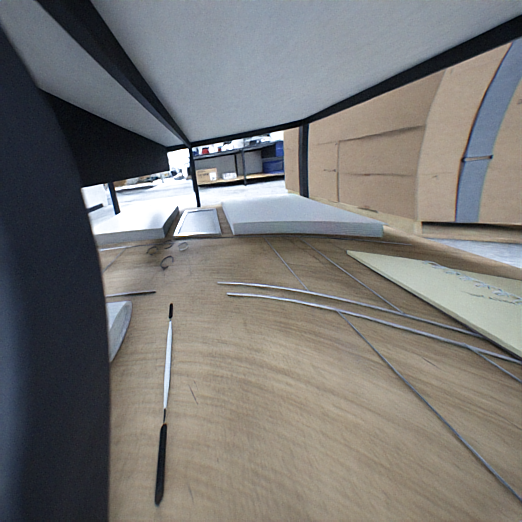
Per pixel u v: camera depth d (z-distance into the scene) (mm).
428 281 441
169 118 475
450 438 275
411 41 438
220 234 708
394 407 284
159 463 249
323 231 636
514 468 271
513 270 516
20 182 83
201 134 892
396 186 842
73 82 299
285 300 387
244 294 402
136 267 579
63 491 112
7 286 80
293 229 650
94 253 116
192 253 600
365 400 284
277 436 257
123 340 368
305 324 348
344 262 497
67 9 151
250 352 314
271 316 359
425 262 495
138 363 330
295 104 643
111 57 196
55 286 94
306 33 285
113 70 209
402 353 331
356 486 243
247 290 415
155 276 514
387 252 545
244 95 443
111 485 258
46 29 216
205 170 2690
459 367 330
